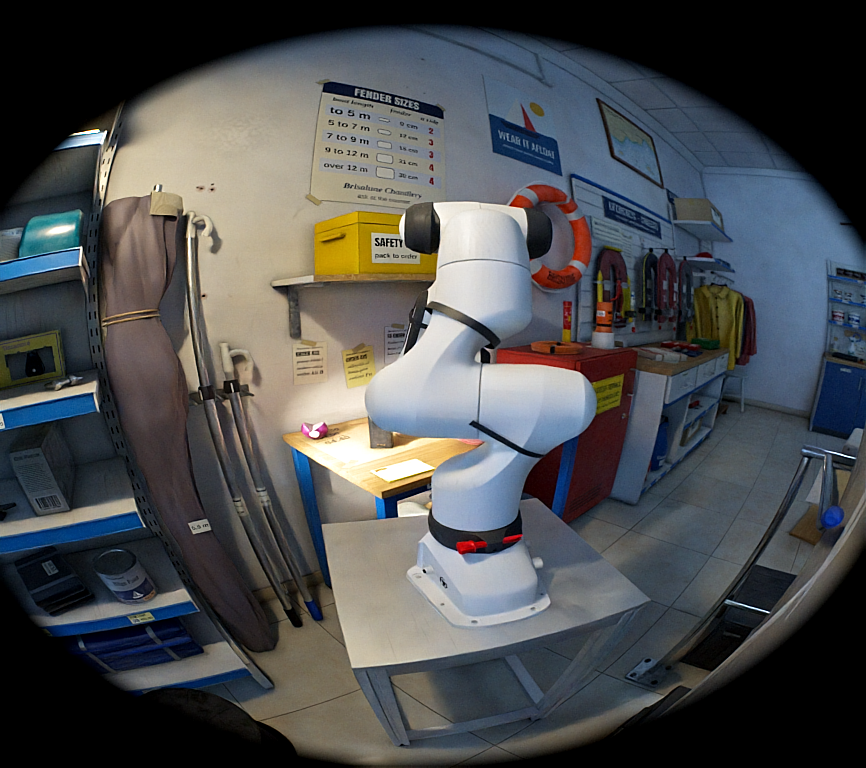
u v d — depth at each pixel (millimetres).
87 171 494
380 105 1036
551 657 994
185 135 740
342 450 1092
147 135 671
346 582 560
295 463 1232
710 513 1783
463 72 1157
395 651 409
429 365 456
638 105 1951
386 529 719
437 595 520
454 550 512
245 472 1179
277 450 1230
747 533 1523
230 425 1117
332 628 1183
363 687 401
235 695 769
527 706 768
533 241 546
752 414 3397
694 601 1143
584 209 1817
